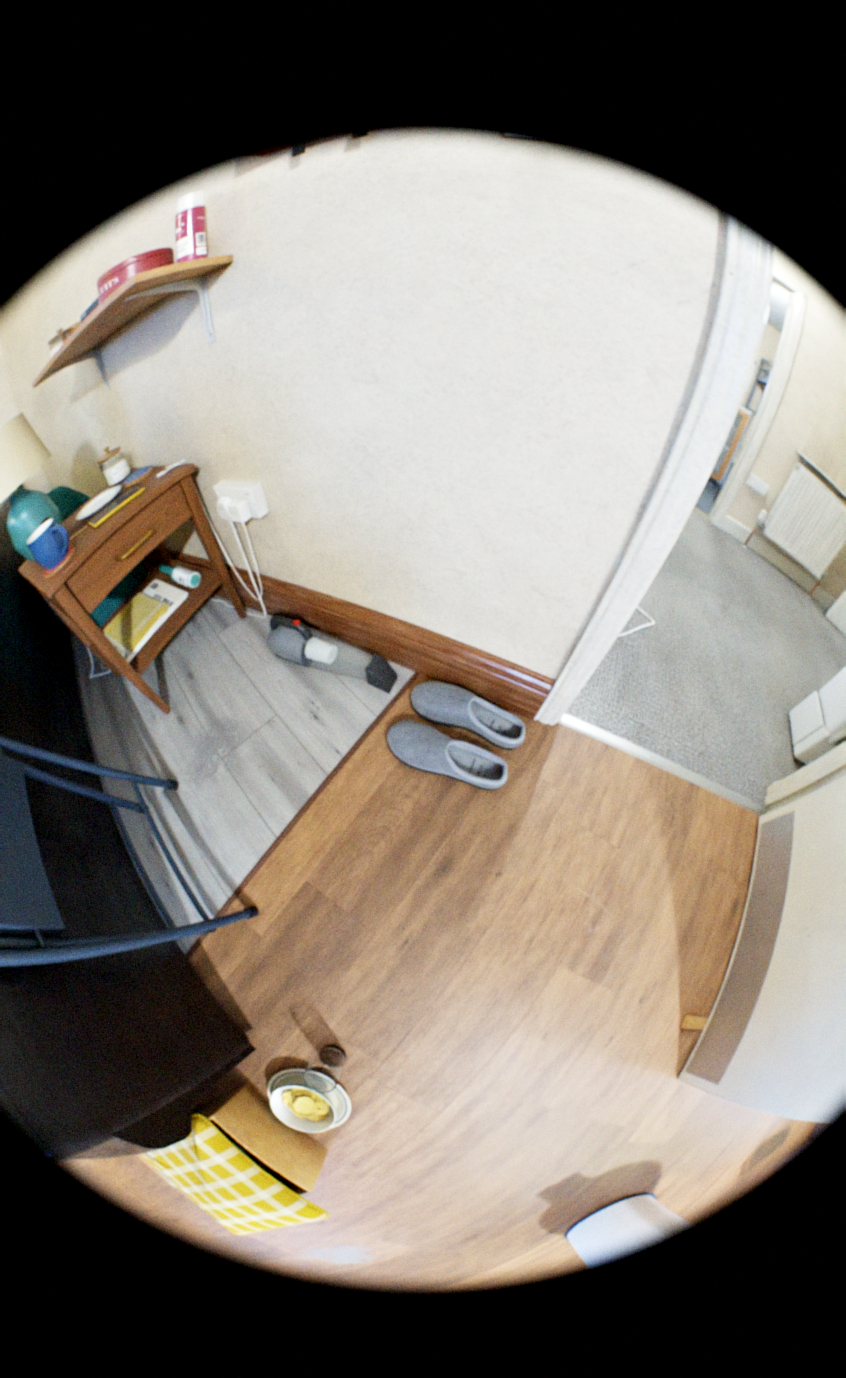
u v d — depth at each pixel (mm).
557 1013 586
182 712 926
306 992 607
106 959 348
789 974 352
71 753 669
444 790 847
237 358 387
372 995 614
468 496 525
